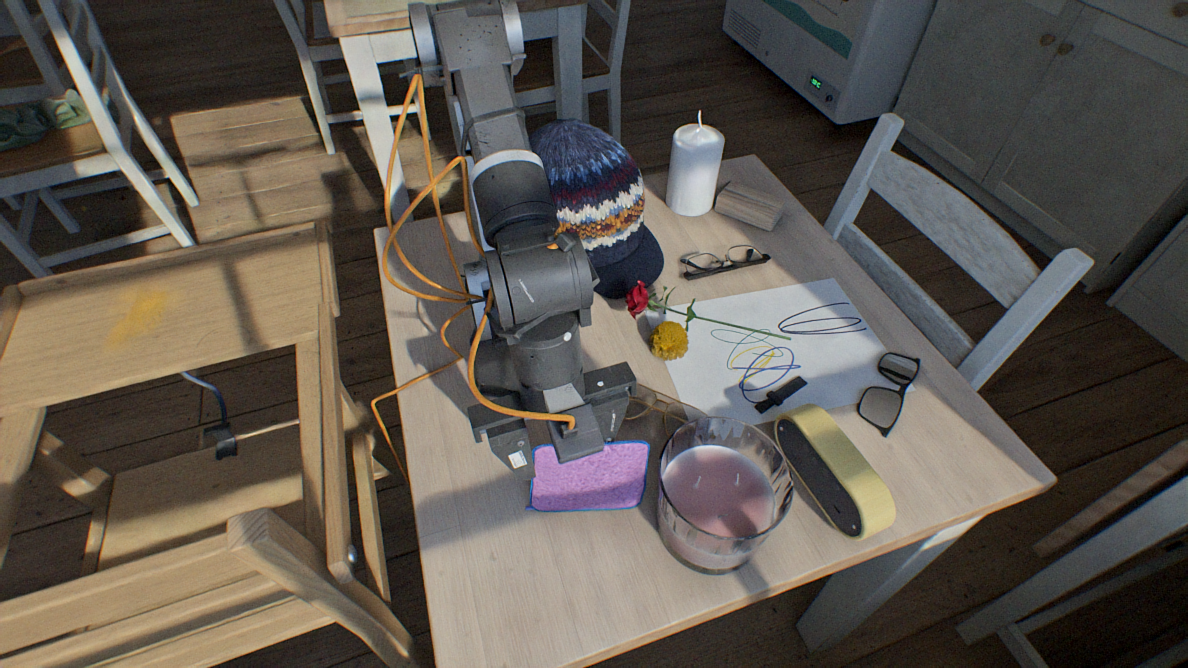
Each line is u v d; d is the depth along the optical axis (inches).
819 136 101.04
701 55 121.44
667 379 30.42
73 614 17.67
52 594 16.97
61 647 19.80
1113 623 50.06
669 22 132.44
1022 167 79.53
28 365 30.20
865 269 40.25
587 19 133.34
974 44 81.64
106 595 17.47
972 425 28.67
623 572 23.98
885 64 93.07
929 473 26.96
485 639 22.32
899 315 33.46
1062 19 70.27
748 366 30.99
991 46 79.46
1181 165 62.95
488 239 17.81
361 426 36.96
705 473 24.27
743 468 24.42
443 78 21.87
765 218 37.80
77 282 33.99
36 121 65.63
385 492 57.65
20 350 30.84
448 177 92.65
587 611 22.99
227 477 34.12
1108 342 70.72
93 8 136.26
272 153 96.80
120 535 31.85
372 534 32.82
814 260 36.50
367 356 68.82
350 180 91.96
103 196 88.98
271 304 33.11
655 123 103.65
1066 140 73.46
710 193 38.47
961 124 86.51
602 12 79.73
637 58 120.50
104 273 34.18
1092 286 75.23
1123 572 52.87
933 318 35.87
